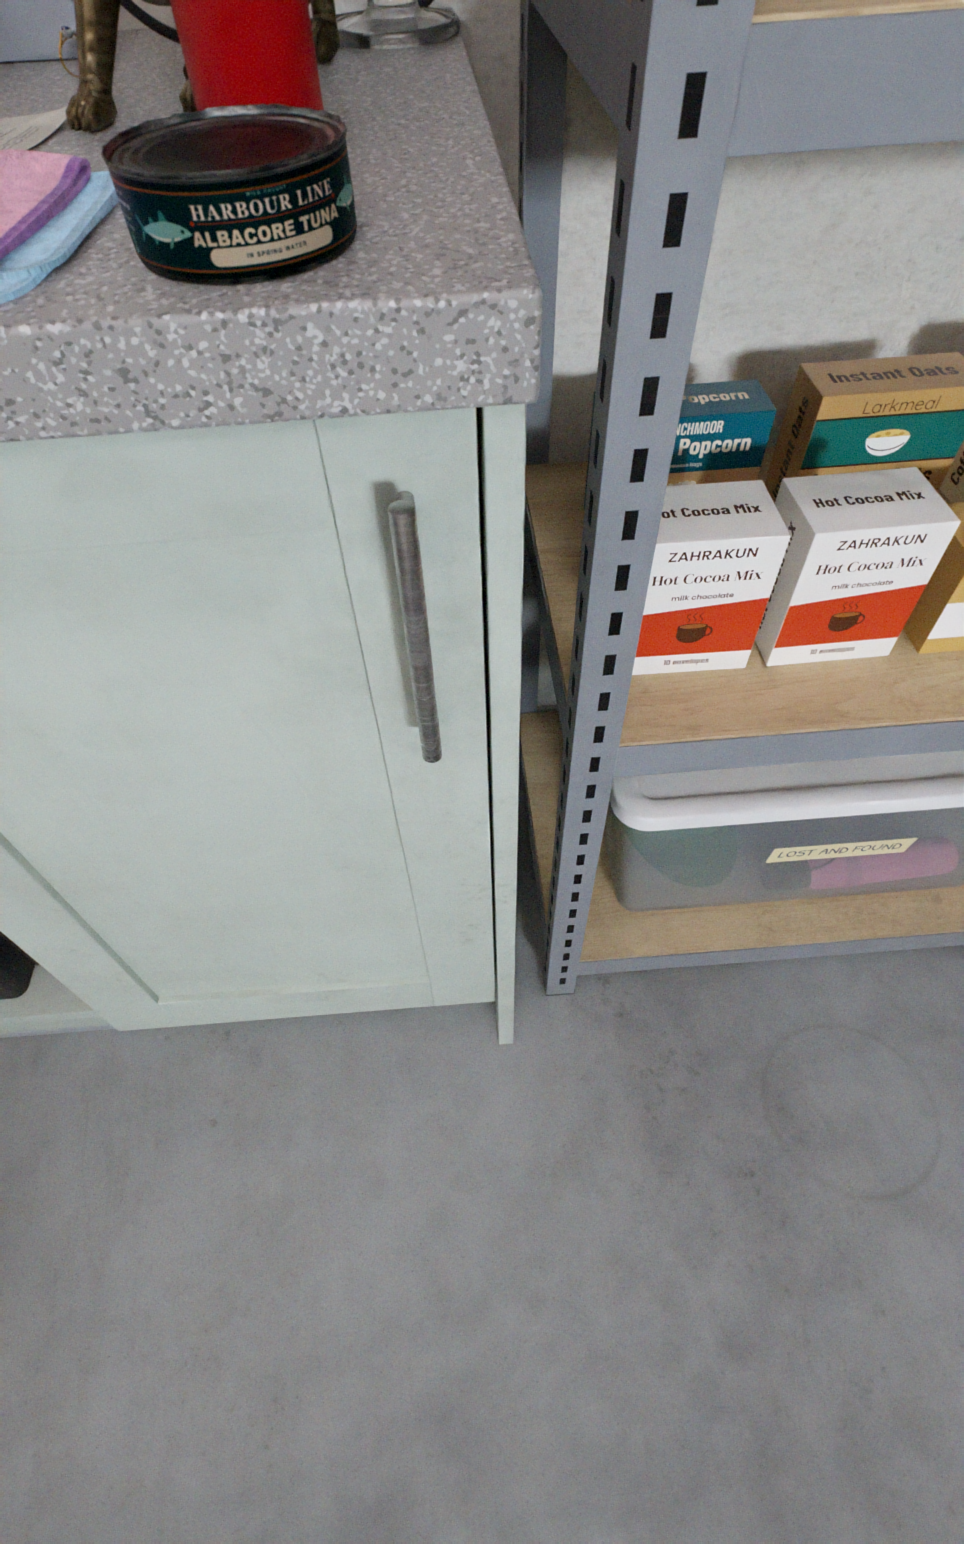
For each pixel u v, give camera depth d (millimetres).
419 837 598
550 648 723
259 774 536
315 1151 935
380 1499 743
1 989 863
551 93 626
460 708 483
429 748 445
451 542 385
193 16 301
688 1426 766
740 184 704
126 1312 844
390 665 450
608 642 528
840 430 707
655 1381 789
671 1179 900
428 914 701
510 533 383
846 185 710
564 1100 959
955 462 790
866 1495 731
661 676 669
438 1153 928
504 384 285
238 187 250
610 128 666
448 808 569
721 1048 989
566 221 718
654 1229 870
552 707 1248
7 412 282
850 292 783
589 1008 1028
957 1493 729
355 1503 742
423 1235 876
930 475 751
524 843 1190
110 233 312
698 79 296
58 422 286
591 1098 959
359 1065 995
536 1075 978
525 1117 948
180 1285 857
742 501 591
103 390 278
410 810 568
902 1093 947
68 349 266
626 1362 799
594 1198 892
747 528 570
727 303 784
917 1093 946
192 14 300
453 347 274
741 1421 767
